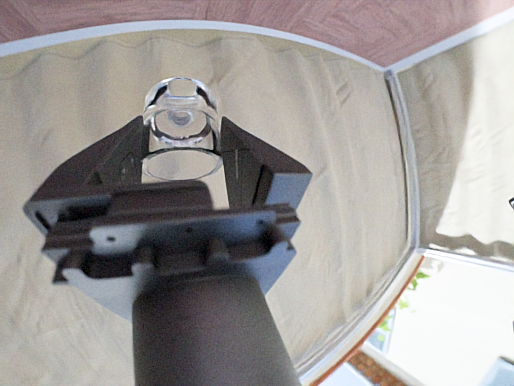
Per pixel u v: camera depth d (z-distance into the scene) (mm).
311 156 323
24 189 127
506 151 247
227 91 237
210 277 51
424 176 490
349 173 361
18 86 113
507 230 272
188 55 213
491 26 171
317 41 274
